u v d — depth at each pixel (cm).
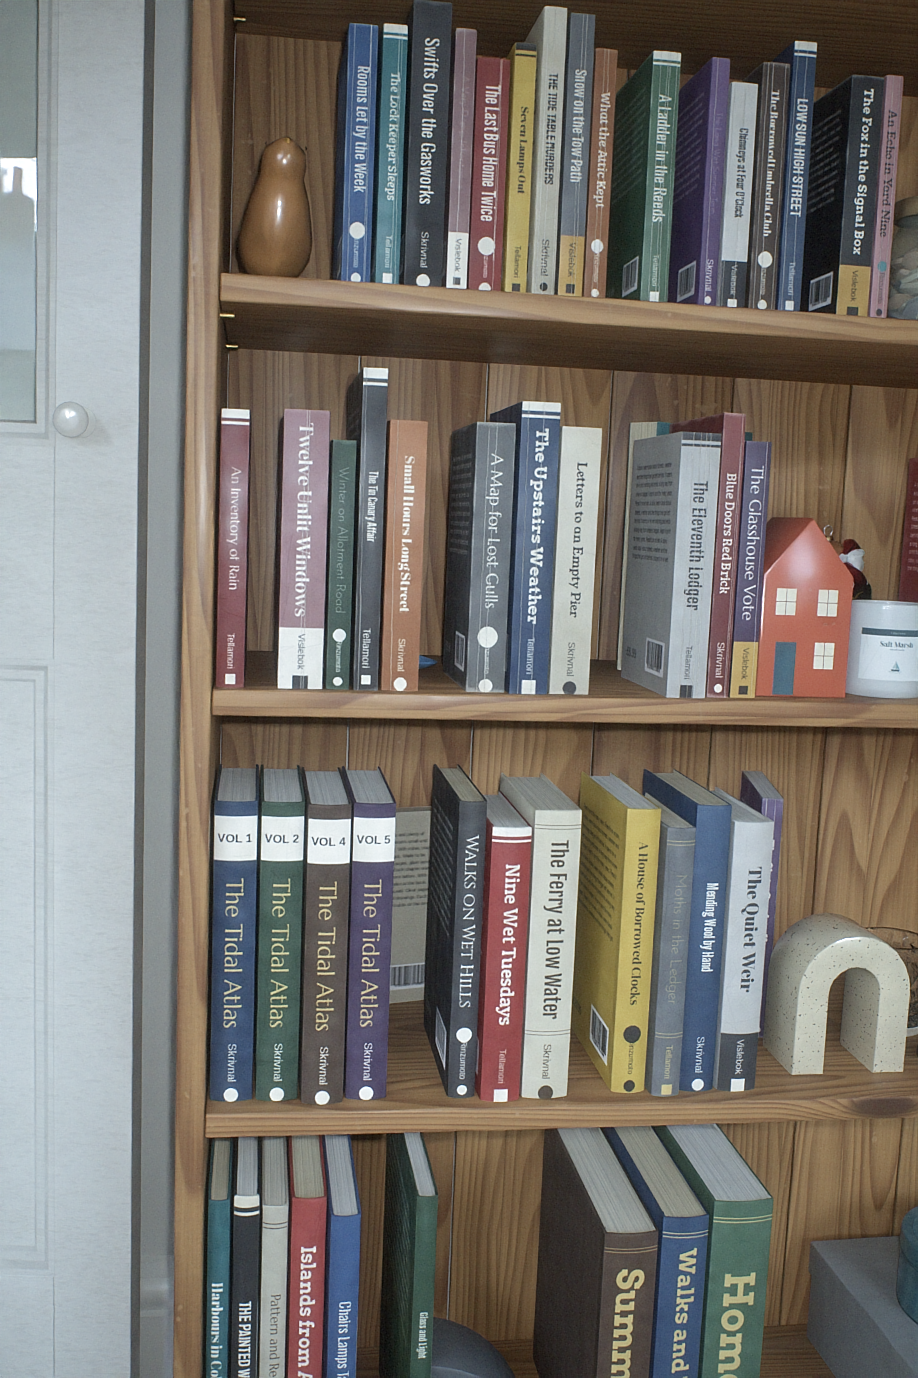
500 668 101.9
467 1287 137.0
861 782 136.1
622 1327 110.4
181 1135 100.8
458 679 105.4
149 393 124.7
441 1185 135.1
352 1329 106.8
